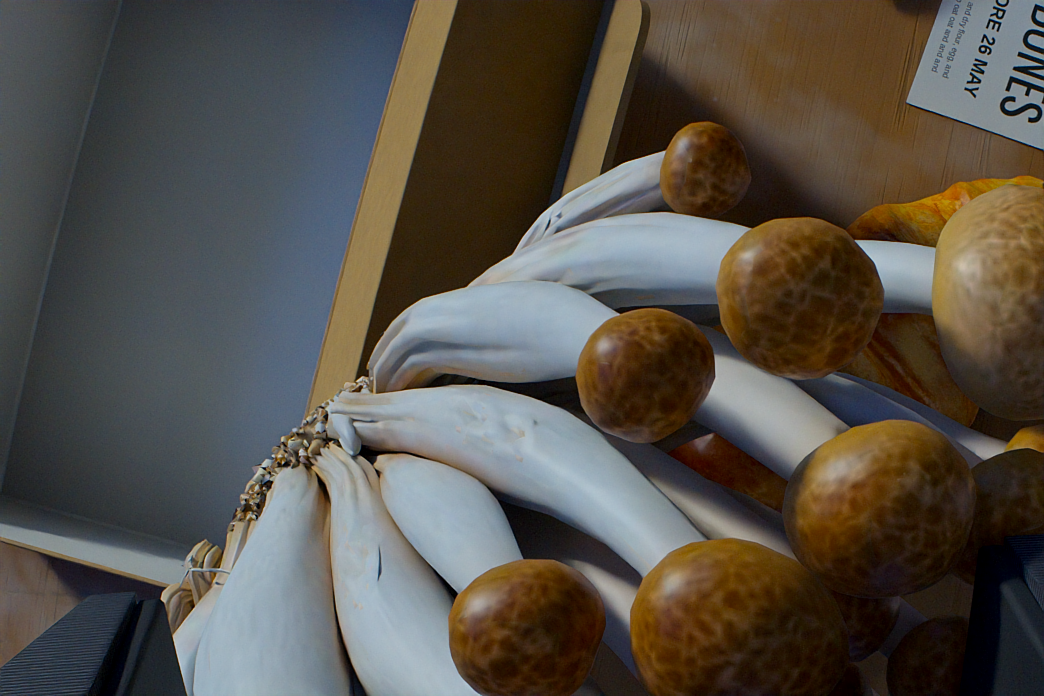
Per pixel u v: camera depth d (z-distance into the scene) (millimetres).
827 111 318
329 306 337
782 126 320
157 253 341
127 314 343
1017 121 313
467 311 116
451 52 156
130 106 337
